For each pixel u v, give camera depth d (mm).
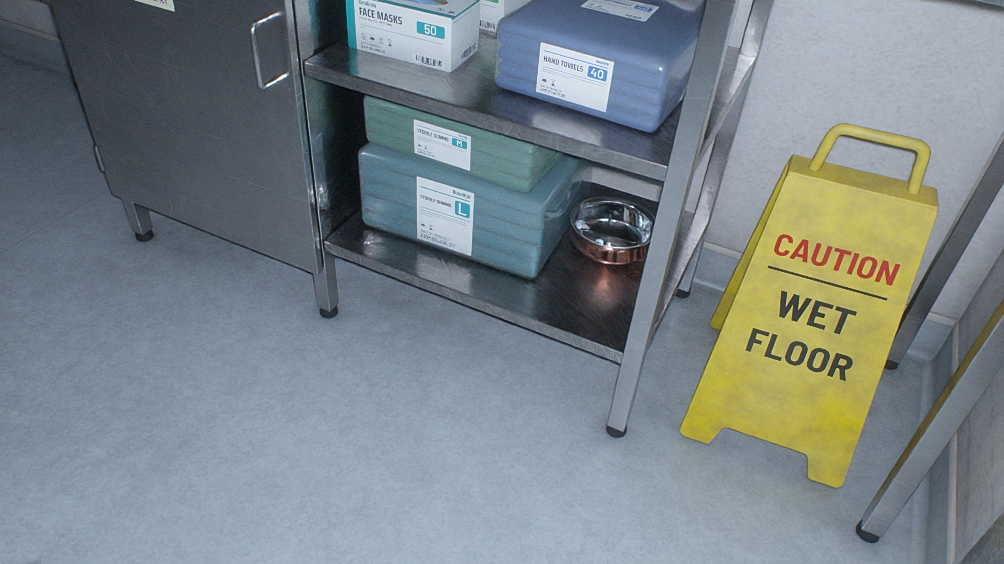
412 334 1501
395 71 1159
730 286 1442
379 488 1223
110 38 1308
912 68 1249
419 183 1306
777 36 1316
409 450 1284
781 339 1212
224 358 1422
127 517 1158
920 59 1236
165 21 1223
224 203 1426
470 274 1342
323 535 1154
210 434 1286
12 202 1762
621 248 1318
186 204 1483
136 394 1344
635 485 1256
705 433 1321
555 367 1454
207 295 1554
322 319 1519
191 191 1452
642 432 1343
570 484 1250
